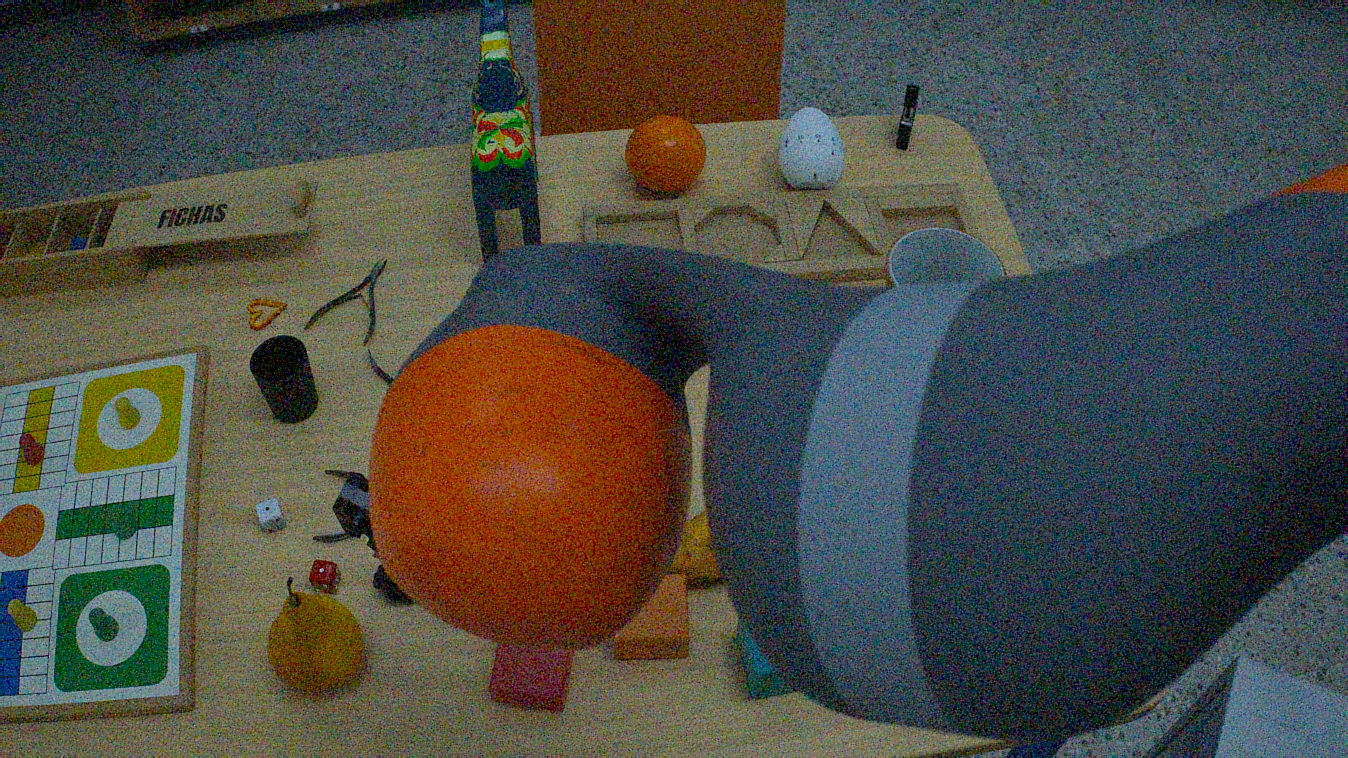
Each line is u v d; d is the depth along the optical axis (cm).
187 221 104.4
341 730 78.8
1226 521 25.8
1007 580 26.9
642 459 41.0
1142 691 28.3
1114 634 26.6
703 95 157.1
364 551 88.2
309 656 75.8
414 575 39.7
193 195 106.8
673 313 43.1
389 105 234.4
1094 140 232.7
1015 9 263.4
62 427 93.1
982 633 27.5
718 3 147.0
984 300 30.2
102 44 254.6
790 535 30.3
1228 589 27.2
